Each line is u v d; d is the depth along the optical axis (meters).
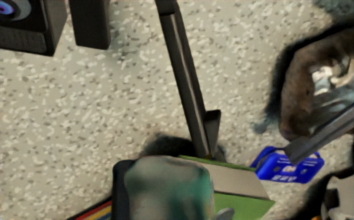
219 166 0.428
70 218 0.461
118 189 0.094
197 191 0.092
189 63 0.292
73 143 0.414
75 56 0.368
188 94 0.294
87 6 0.274
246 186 0.428
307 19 0.415
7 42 0.309
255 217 0.435
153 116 0.423
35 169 0.417
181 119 0.435
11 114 0.379
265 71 0.433
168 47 0.287
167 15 0.281
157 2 0.282
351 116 0.429
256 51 0.418
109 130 0.417
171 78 0.407
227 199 0.409
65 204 0.450
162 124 0.432
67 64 0.370
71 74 0.376
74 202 0.452
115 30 0.366
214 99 0.434
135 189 0.092
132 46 0.378
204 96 0.428
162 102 0.418
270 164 0.489
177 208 0.088
